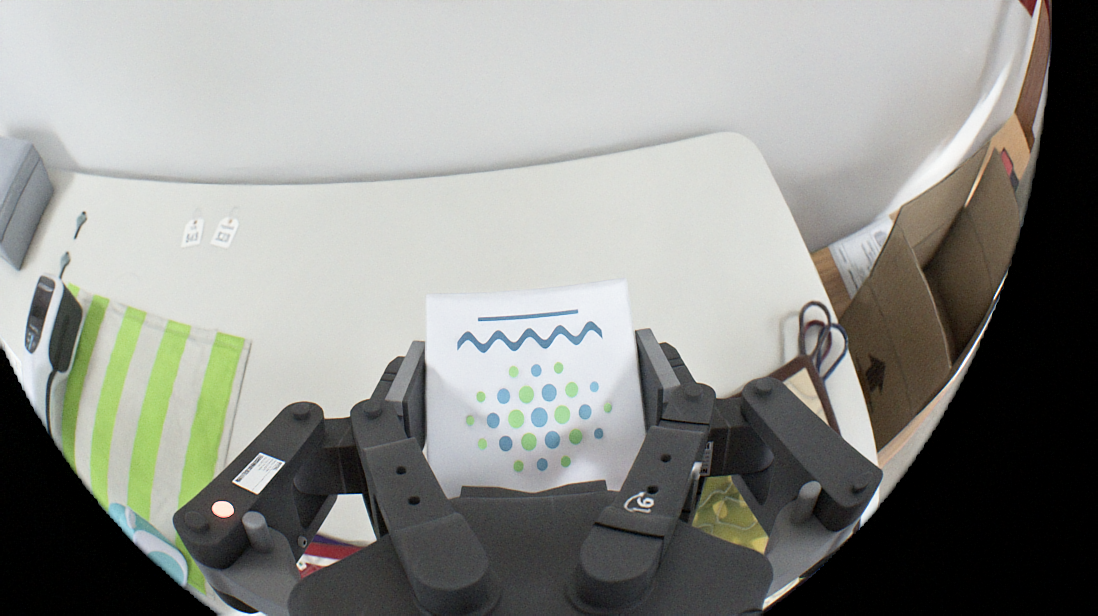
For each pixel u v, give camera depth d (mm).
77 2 383
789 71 444
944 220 399
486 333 126
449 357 123
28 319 229
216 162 481
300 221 431
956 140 558
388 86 433
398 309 354
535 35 412
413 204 440
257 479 64
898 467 385
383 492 63
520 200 430
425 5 396
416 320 345
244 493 59
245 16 396
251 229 425
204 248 405
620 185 425
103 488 155
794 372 238
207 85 431
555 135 465
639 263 359
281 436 80
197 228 424
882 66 452
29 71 427
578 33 413
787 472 57
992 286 246
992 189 330
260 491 61
